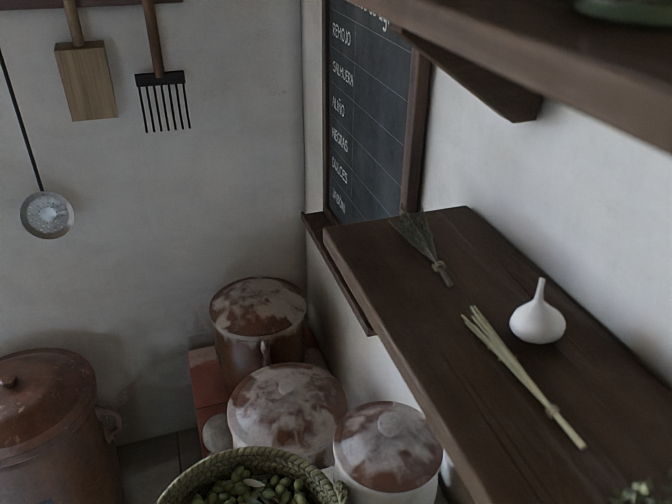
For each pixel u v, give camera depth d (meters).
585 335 0.577
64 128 1.464
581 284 0.618
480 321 0.571
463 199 0.836
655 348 0.533
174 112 1.530
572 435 0.463
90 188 1.566
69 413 1.496
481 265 0.683
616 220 0.554
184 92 1.443
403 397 1.226
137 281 1.764
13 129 1.428
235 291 1.642
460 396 0.506
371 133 1.104
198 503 0.908
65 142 1.483
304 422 1.248
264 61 1.534
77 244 1.639
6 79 1.304
